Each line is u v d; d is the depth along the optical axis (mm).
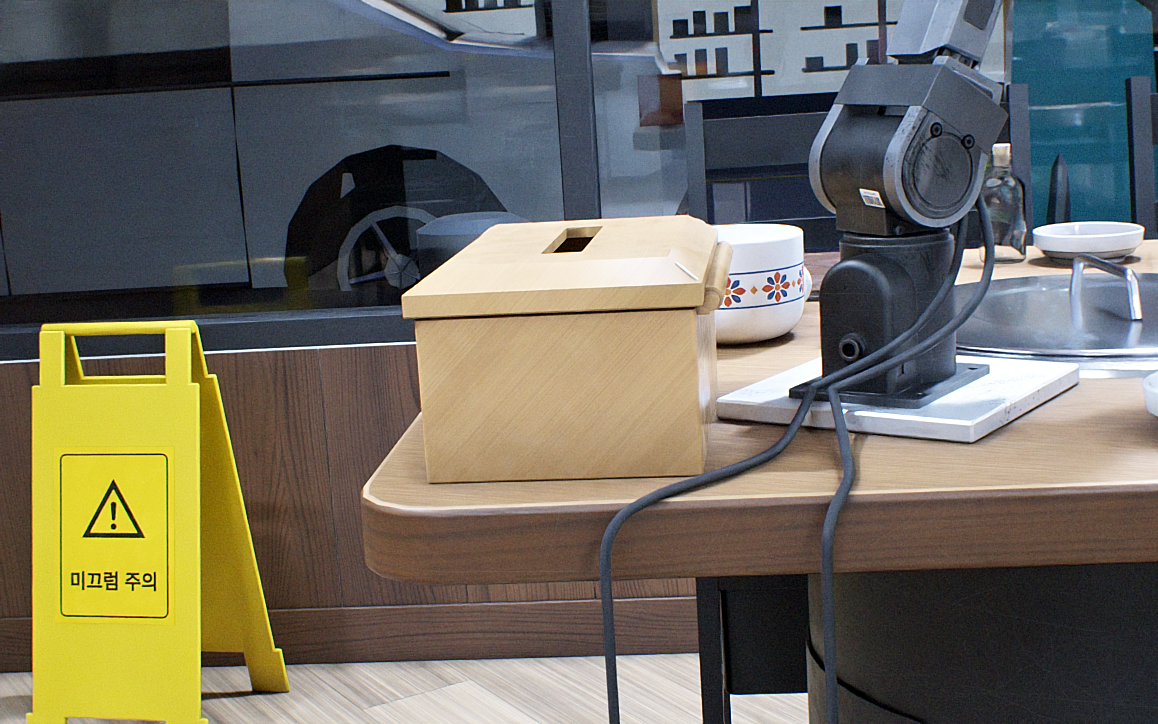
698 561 824
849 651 1145
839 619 1154
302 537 2646
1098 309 1168
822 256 1524
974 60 968
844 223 977
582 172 2515
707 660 1758
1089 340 1065
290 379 2598
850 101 976
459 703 2486
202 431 2403
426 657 2660
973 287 1288
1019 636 1035
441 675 2598
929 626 1074
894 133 929
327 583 2657
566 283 847
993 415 904
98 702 2331
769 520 817
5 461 2665
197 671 2298
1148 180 2040
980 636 1049
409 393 2585
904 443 897
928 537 811
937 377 961
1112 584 1006
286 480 2630
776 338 1206
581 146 2507
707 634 1754
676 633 2616
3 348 2648
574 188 2520
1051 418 930
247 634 2538
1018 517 806
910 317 943
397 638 2658
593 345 852
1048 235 1443
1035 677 1035
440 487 870
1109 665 1016
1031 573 1023
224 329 2610
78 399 2350
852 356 935
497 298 849
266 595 2670
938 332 920
